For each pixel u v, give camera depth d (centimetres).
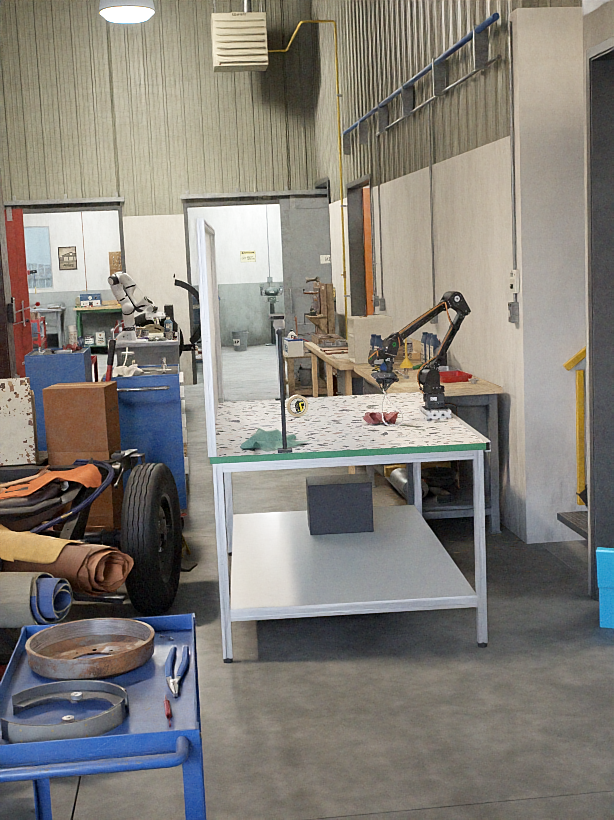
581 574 585.9
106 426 597.8
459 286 773.9
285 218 1537.5
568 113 621.8
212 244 631.4
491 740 393.4
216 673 468.3
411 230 922.8
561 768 370.1
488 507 679.5
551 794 352.9
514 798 351.4
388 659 475.8
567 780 361.6
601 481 534.0
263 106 1524.4
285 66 1520.1
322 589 499.7
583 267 633.7
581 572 589.5
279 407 610.7
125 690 238.6
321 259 1550.5
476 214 719.1
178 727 228.1
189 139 1519.3
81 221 2161.4
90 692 242.7
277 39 1515.2
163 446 703.2
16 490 524.5
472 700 428.9
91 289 2179.6
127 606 564.9
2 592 383.9
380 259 1057.4
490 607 538.7
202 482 871.2
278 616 478.0
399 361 840.8
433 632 507.0
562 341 637.9
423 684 446.8
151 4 1248.1
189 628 288.5
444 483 716.8
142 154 1515.1
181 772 379.1
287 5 1510.7
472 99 718.4
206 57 1508.2
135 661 258.8
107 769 206.8
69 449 601.0
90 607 565.9
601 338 525.1
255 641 505.3
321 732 406.0
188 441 1071.3
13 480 556.2
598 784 358.1
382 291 1060.8
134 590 523.9
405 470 728.8
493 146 672.1
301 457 468.7
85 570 423.2
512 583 575.5
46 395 598.1
